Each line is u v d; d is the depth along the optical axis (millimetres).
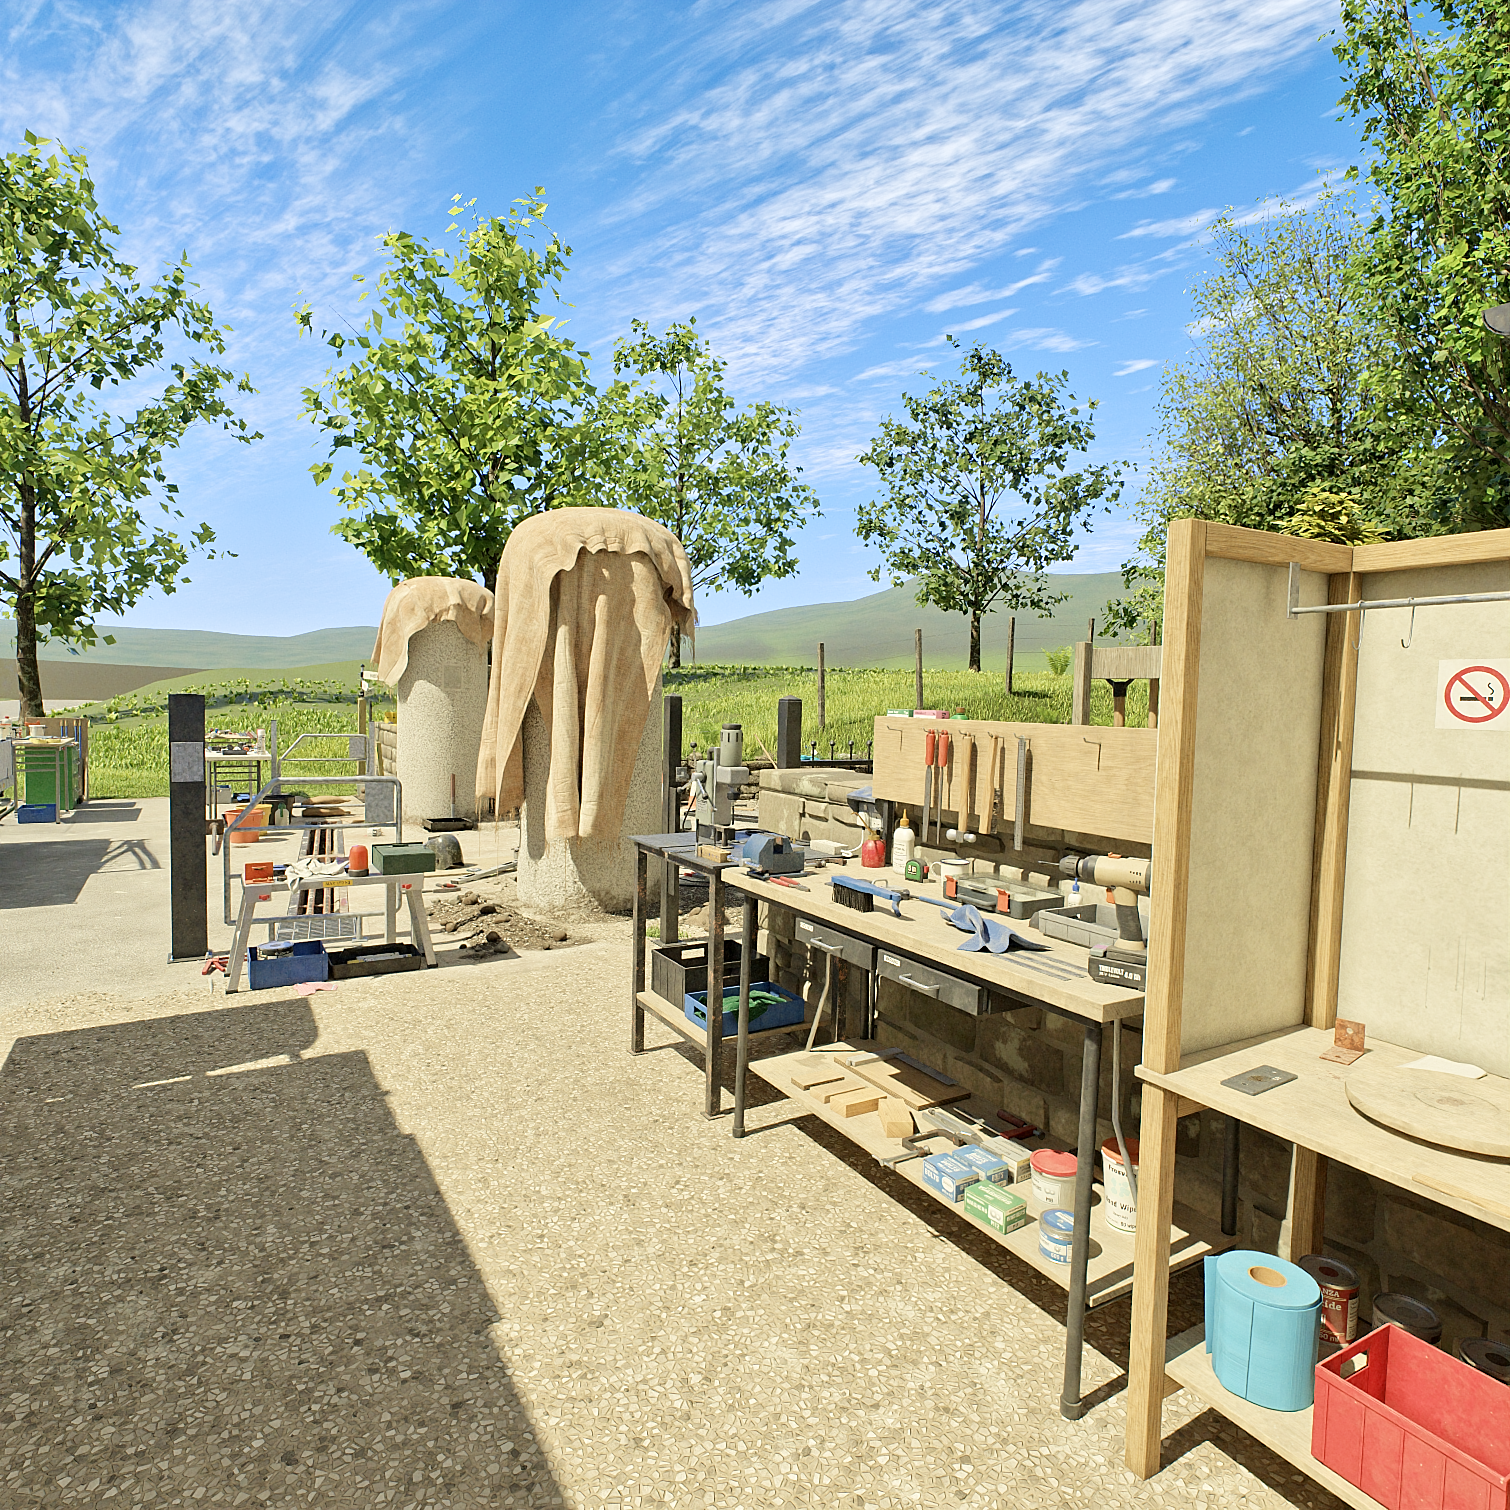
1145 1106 1733
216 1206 2597
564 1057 3711
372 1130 3063
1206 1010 1822
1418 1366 1598
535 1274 2325
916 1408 1913
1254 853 1868
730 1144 3022
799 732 4294
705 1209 2637
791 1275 2344
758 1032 3329
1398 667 1866
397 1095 3331
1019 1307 2240
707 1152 2966
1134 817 2361
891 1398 1939
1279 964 1934
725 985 3581
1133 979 1867
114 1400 1887
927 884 2893
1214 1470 1775
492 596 10289
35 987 4415
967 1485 1728
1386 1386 1641
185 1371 1971
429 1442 1799
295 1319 2141
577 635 5918
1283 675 1879
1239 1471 1774
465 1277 2307
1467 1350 1630
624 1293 2259
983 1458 1791
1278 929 1925
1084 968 2005
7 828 9122
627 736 6043
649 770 6259
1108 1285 1936
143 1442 1784
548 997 4436
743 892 3008
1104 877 1906
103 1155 2863
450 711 10020
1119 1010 1802
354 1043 3809
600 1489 1702
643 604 5914
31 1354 2011
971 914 2254
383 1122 3121
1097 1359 2068
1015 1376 2010
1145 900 2473
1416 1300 1768
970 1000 2103
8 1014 4051
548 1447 1788
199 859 4919
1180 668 1661
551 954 5164
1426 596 1822
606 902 6068
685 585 6122
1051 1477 1750
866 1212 2640
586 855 6037
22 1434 1797
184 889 4894
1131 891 1888
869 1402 1927
